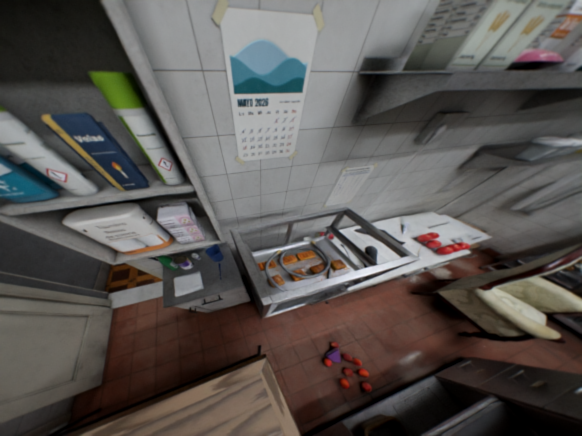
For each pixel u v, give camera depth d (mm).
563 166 1462
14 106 330
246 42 347
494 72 326
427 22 401
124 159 323
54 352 1038
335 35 376
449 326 1499
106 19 276
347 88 479
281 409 645
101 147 295
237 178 652
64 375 1037
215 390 683
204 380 754
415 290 1751
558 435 704
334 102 503
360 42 399
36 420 957
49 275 1315
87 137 277
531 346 1389
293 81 428
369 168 824
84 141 281
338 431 949
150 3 280
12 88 310
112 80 230
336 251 757
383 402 1074
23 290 1046
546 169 1538
